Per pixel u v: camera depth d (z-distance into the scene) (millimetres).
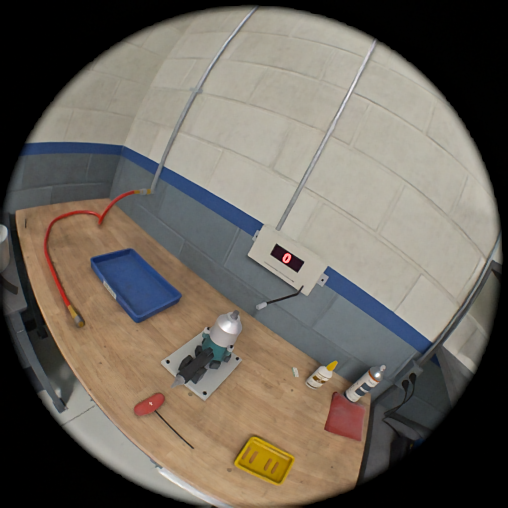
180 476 274
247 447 389
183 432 382
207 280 947
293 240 745
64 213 813
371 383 599
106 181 1087
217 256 902
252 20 584
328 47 520
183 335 650
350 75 531
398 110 499
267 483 316
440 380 574
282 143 707
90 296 572
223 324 539
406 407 658
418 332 615
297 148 687
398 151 544
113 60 581
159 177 957
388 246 630
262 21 570
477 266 469
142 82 830
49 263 538
